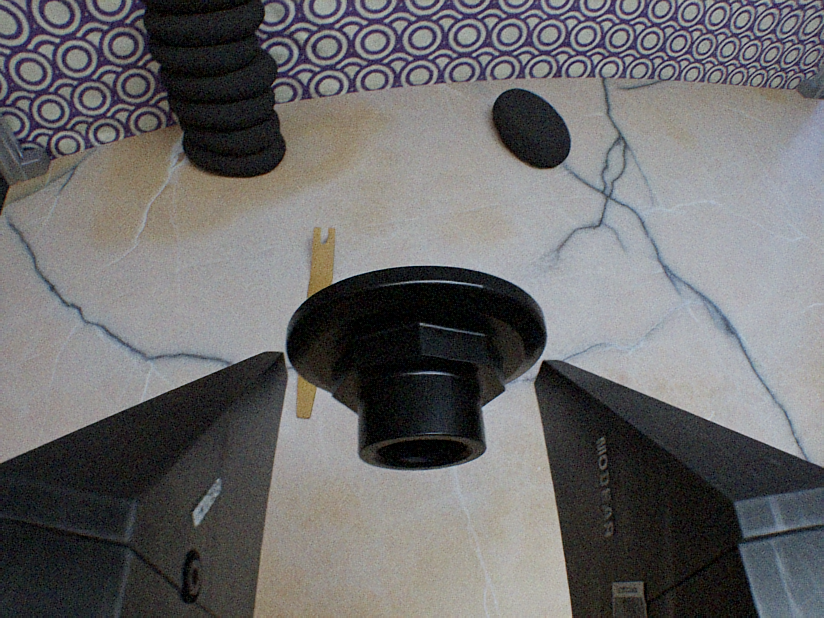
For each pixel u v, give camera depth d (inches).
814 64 28.86
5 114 18.73
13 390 15.38
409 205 20.70
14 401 15.16
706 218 21.66
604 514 3.68
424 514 14.48
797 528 2.01
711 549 2.24
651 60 26.67
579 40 24.72
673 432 3.20
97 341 16.71
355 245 19.48
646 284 19.33
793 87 30.51
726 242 20.96
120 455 2.45
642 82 27.61
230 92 17.29
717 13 24.05
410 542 14.03
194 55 15.88
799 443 15.90
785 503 2.10
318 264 18.55
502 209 20.88
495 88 25.61
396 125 23.40
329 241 18.60
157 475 2.29
